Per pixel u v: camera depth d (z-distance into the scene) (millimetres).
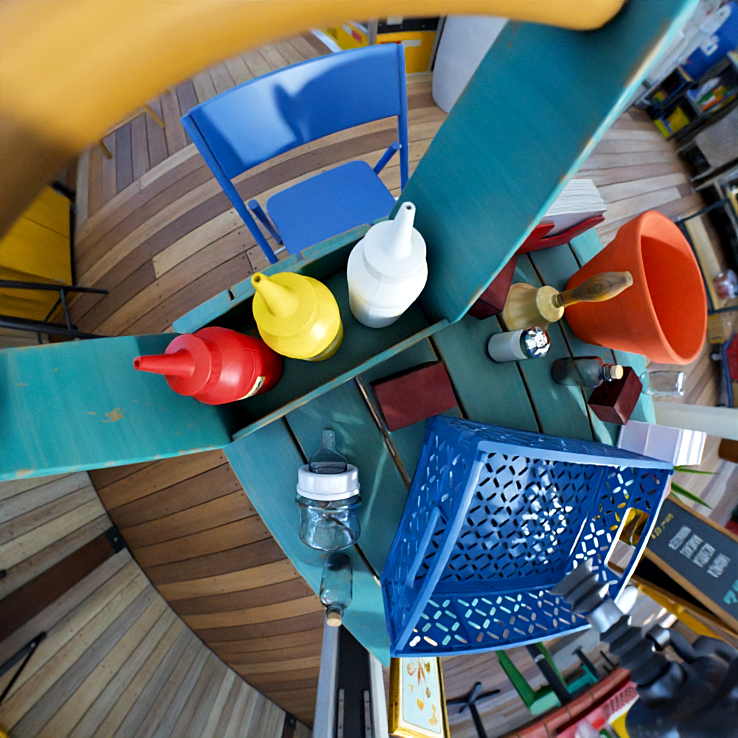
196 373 141
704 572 455
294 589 1001
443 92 949
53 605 429
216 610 976
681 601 487
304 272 241
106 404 104
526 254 306
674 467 484
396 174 1056
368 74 291
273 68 1045
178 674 674
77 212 976
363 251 149
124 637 600
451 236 155
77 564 626
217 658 943
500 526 297
